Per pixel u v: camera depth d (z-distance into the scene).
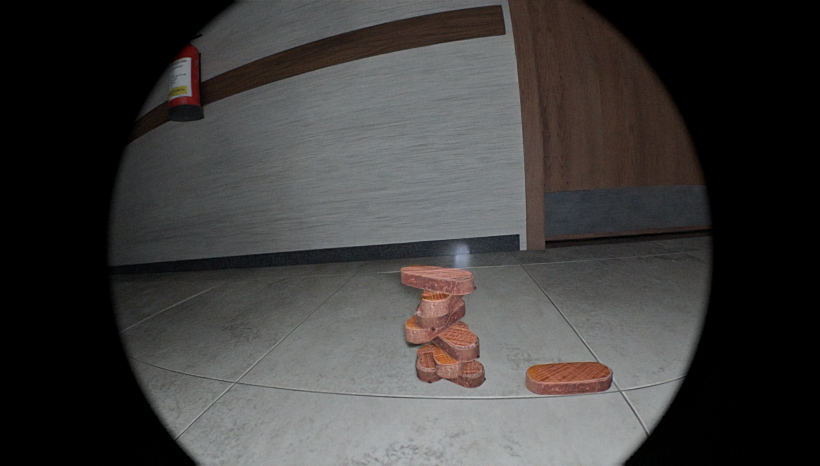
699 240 0.879
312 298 0.791
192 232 1.328
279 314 0.696
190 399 0.374
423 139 1.034
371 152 1.079
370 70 1.003
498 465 0.248
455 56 0.942
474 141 1.005
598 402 0.302
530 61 0.891
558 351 0.419
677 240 0.927
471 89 0.962
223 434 0.308
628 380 0.325
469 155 1.020
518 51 0.890
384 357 0.465
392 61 0.982
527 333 0.485
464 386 0.370
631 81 0.931
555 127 1.036
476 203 1.058
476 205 1.060
